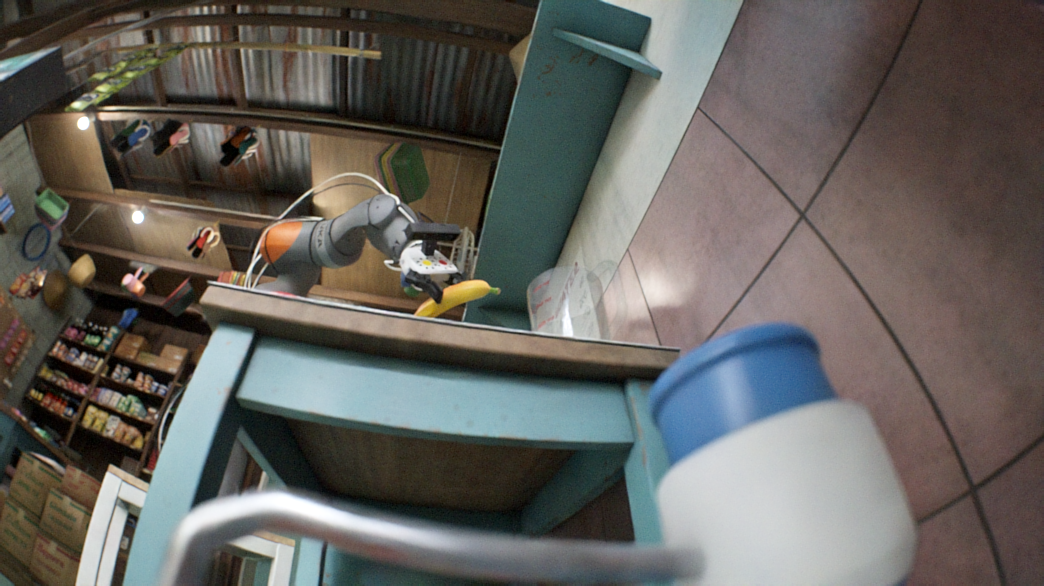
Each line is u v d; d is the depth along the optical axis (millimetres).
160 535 179
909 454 166
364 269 3080
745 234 369
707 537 101
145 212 2361
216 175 2793
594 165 844
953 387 147
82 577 269
